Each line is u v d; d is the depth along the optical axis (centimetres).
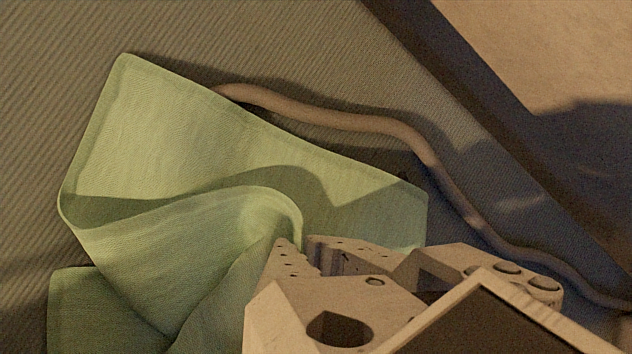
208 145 18.1
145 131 17.1
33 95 16.0
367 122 20.9
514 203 26.1
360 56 21.2
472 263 12.8
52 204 16.6
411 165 22.9
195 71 18.2
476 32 25.3
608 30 20.5
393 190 21.1
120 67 16.9
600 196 33.2
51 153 16.4
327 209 20.0
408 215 21.4
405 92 22.4
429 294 12.6
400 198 21.3
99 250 15.9
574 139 28.9
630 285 31.4
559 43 22.7
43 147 16.3
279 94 19.2
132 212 17.3
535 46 23.8
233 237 18.9
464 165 24.3
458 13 24.7
